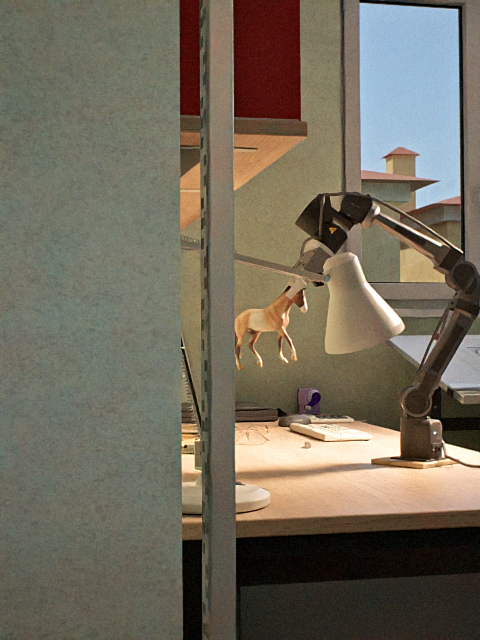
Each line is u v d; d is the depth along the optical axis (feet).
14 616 2.876
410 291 12.382
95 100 2.939
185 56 5.287
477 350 11.367
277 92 5.382
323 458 7.407
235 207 11.721
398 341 11.607
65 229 2.917
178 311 2.979
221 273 3.176
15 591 2.877
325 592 5.567
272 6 5.383
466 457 7.404
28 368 2.892
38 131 2.906
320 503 5.407
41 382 2.899
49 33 2.915
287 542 5.175
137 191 2.960
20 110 2.896
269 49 5.377
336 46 11.985
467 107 12.564
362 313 5.738
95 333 2.931
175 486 2.971
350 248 12.238
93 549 2.922
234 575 3.172
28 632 2.883
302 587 5.542
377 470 6.723
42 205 2.905
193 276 11.615
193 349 11.605
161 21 2.980
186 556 5.039
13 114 2.892
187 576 5.038
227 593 3.165
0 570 2.870
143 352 2.957
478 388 9.875
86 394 2.924
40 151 2.906
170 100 2.982
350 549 5.240
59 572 2.902
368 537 5.260
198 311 11.621
